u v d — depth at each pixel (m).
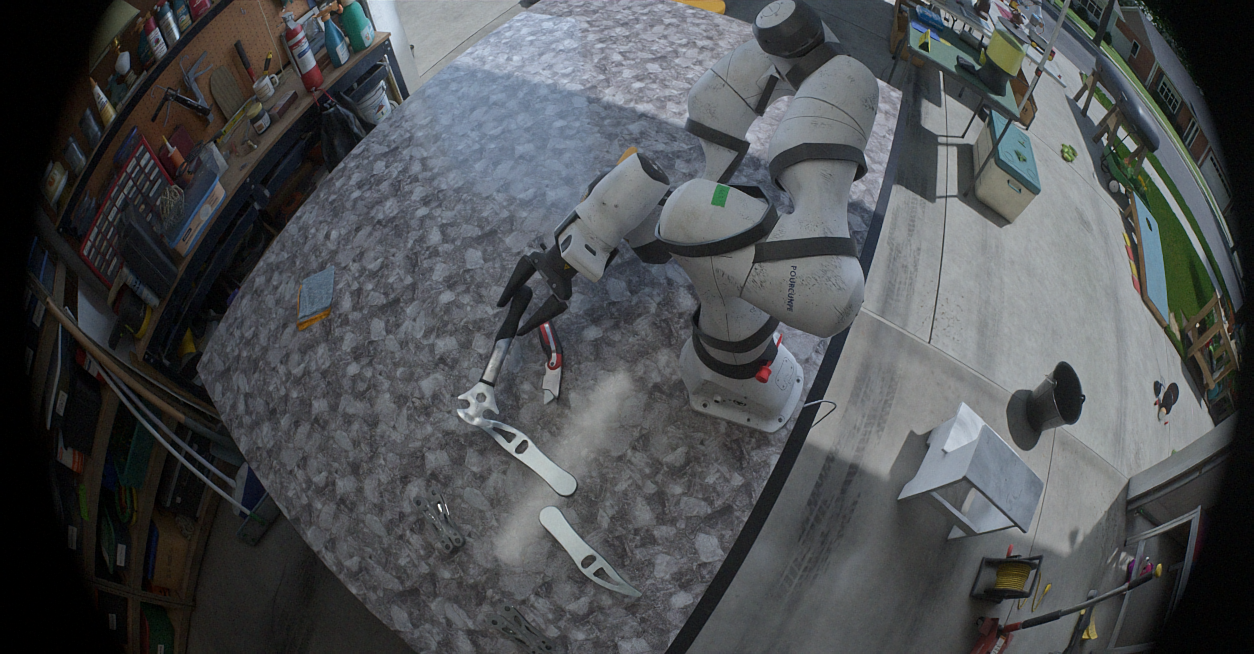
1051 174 2.386
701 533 0.716
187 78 0.859
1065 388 1.480
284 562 1.346
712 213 0.509
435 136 1.121
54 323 0.336
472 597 0.661
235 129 1.218
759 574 1.420
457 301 0.903
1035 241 2.065
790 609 1.354
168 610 0.921
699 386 0.765
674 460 0.771
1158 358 1.652
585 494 0.747
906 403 1.673
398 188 1.044
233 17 0.932
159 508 1.110
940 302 1.873
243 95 1.236
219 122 1.175
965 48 1.779
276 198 1.575
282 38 0.982
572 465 0.768
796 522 1.497
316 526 0.691
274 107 1.171
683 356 0.830
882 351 1.773
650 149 1.074
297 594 1.289
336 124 1.295
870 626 1.288
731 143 0.703
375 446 0.772
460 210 1.003
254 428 0.769
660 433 0.792
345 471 0.747
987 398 1.660
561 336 0.870
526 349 0.859
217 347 0.854
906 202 2.129
